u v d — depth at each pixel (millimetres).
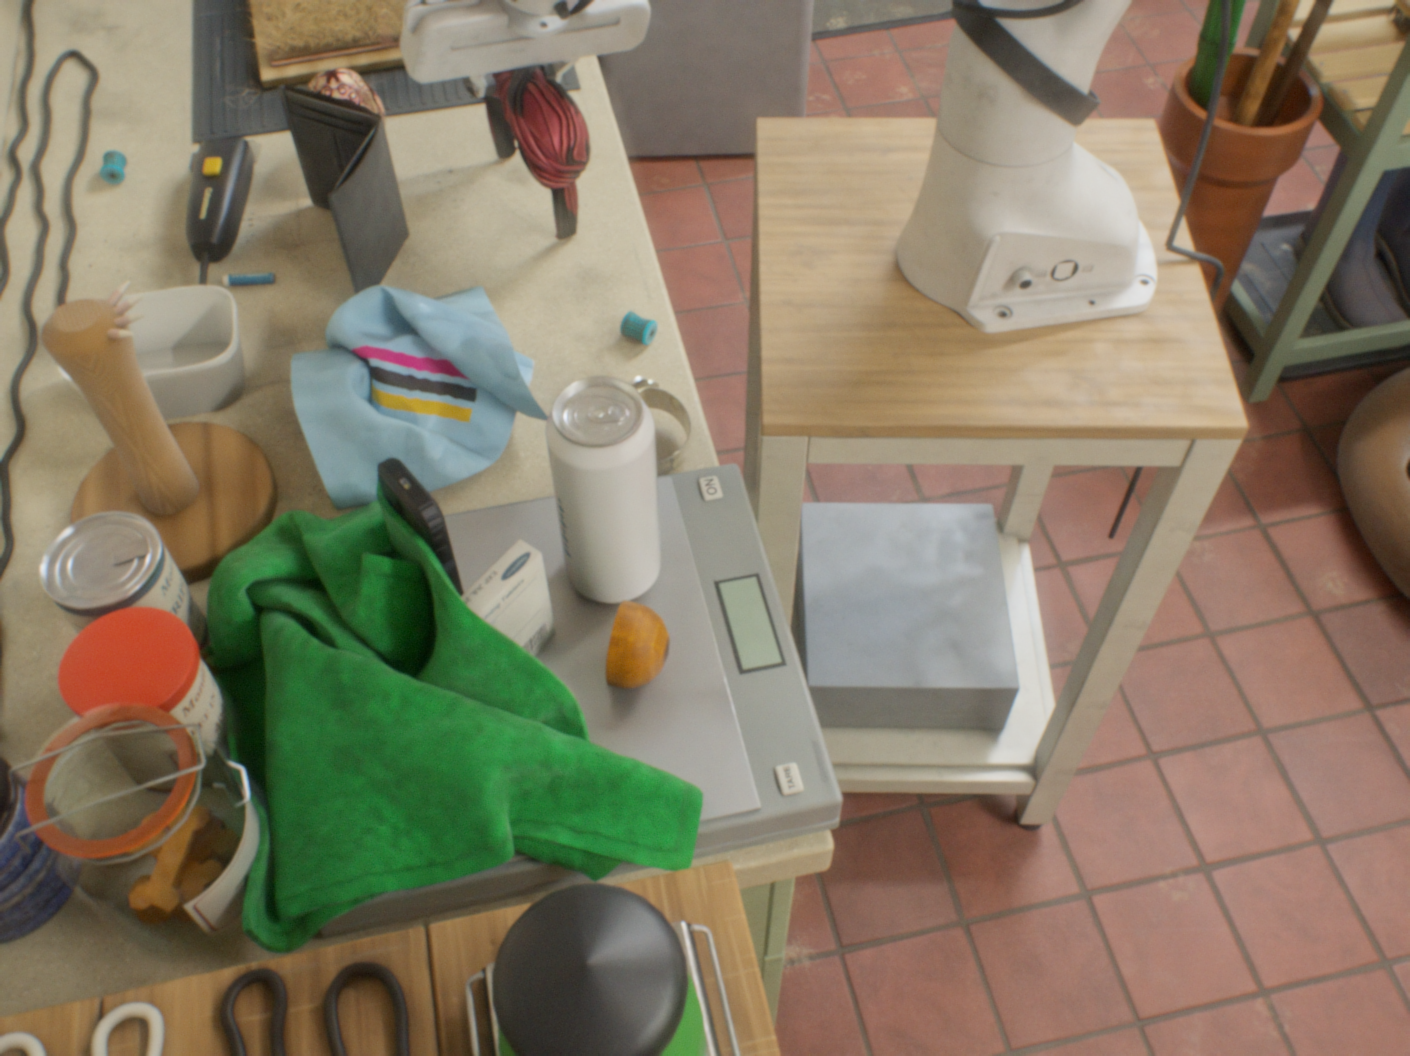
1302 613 1875
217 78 1336
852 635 1563
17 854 765
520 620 832
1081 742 1485
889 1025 1541
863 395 1074
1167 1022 1540
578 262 1175
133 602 847
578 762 788
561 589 910
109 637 816
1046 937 1601
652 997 551
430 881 778
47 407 1078
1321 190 2414
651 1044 545
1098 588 1902
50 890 803
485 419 1046
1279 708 1784
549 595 907
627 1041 542
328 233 1201
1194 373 1085
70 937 817
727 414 2103
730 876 712
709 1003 663
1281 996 1557
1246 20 2733
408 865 781
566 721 819
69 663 806
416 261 1178
